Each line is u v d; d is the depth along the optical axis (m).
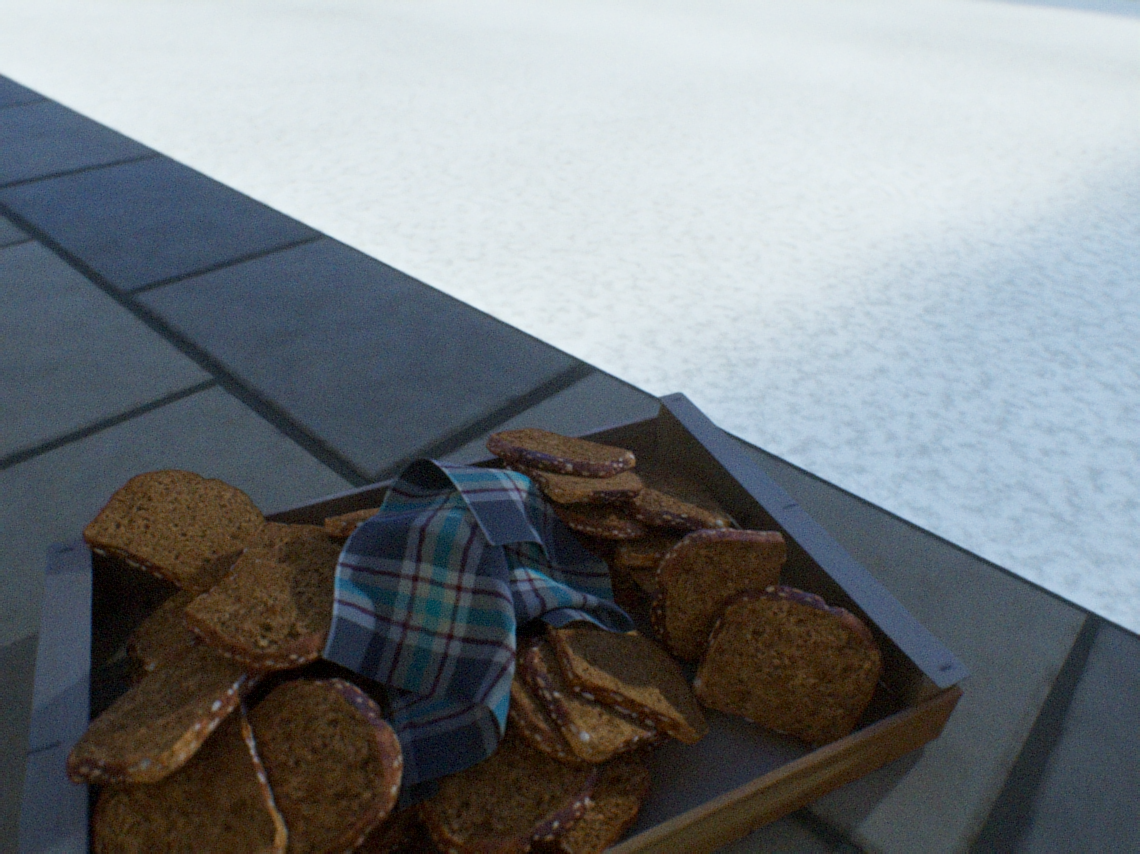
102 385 0.959
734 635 0.601
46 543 0.739
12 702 0.602
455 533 0.577
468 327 1.111
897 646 0.575
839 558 0.645
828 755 0.520
